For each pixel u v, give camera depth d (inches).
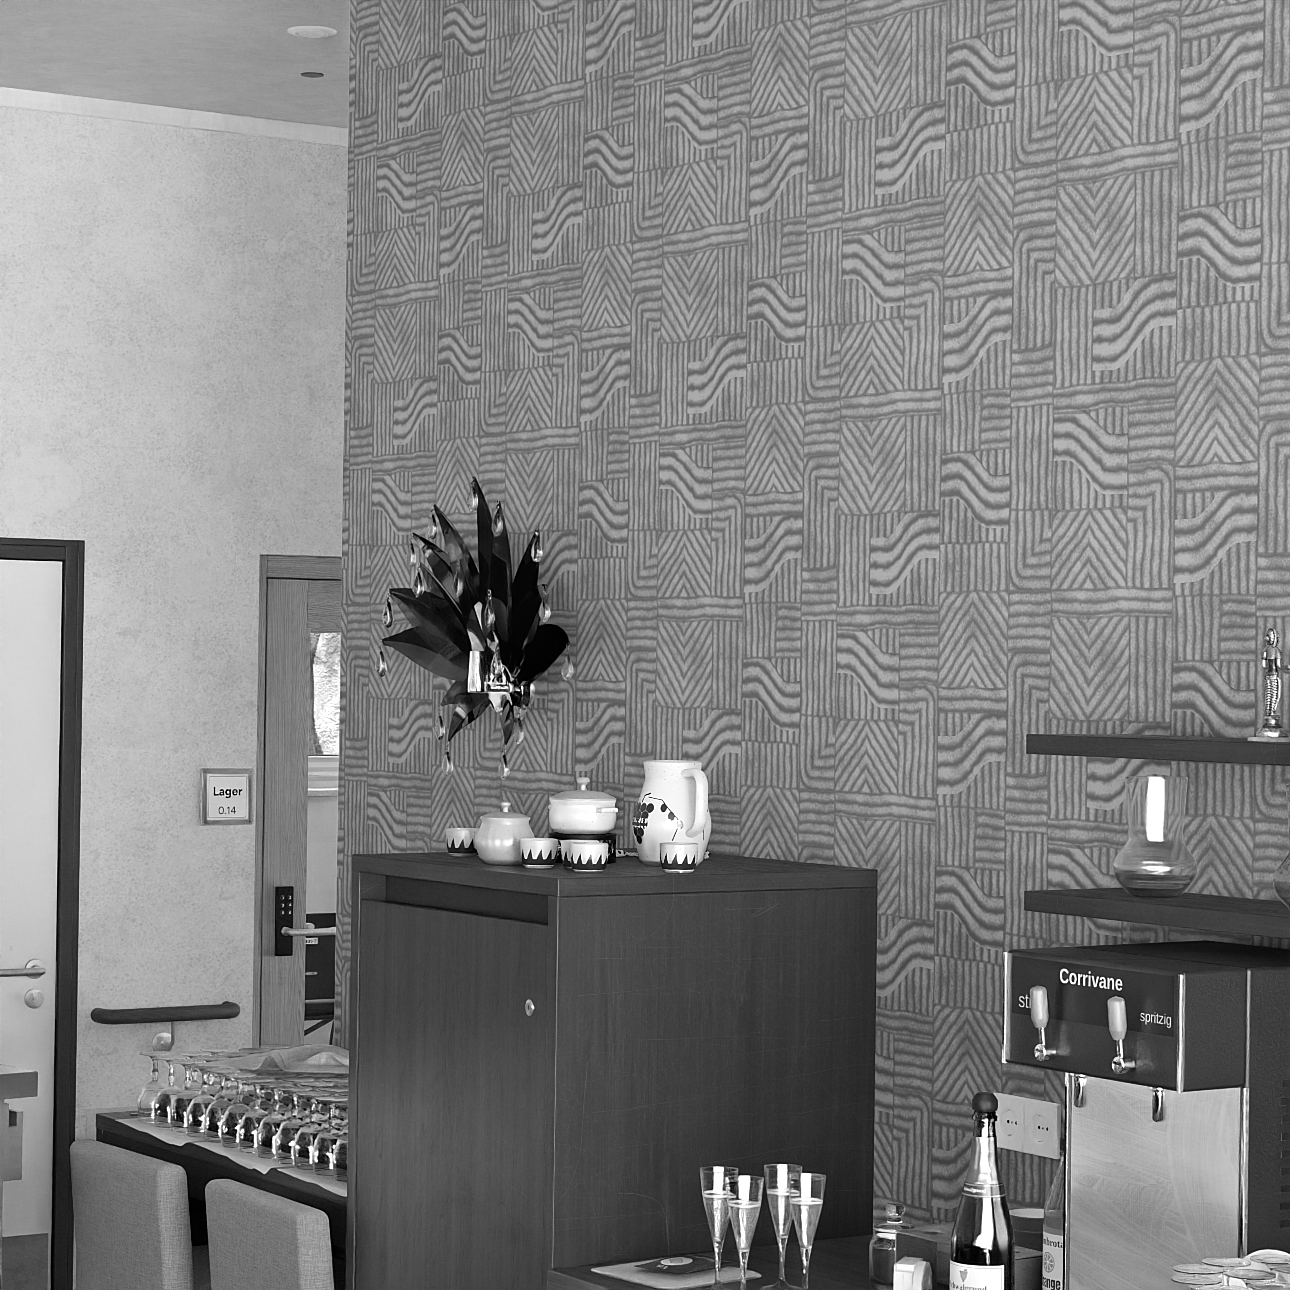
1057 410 186.96
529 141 237.31
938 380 196.30
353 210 260.24
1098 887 183.26
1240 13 174.81
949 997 194.38
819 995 197.97
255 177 346.83
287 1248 210.14
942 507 195.76
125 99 336.52
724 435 215.44
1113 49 183.42
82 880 335.72
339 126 351.41
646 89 224.19
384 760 254.28
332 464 352.03
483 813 241.22
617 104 227.30
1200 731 176.46
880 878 200.29
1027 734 176.61
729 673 214.47
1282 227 171.84
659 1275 184.38
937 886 195.53
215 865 344.21
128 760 338.61
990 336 192.20
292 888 351.96
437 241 248.59
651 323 223.14
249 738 346.45
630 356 225.32
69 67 318.90
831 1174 198.49
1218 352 175.79
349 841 258.95
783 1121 196.45
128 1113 249.15
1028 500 189.00
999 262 191.61
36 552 332.37
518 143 238.63
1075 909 173.01
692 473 218.57
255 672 346.84
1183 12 178.59
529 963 190.11
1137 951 165.99
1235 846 174.02
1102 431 183.64
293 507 349.38
